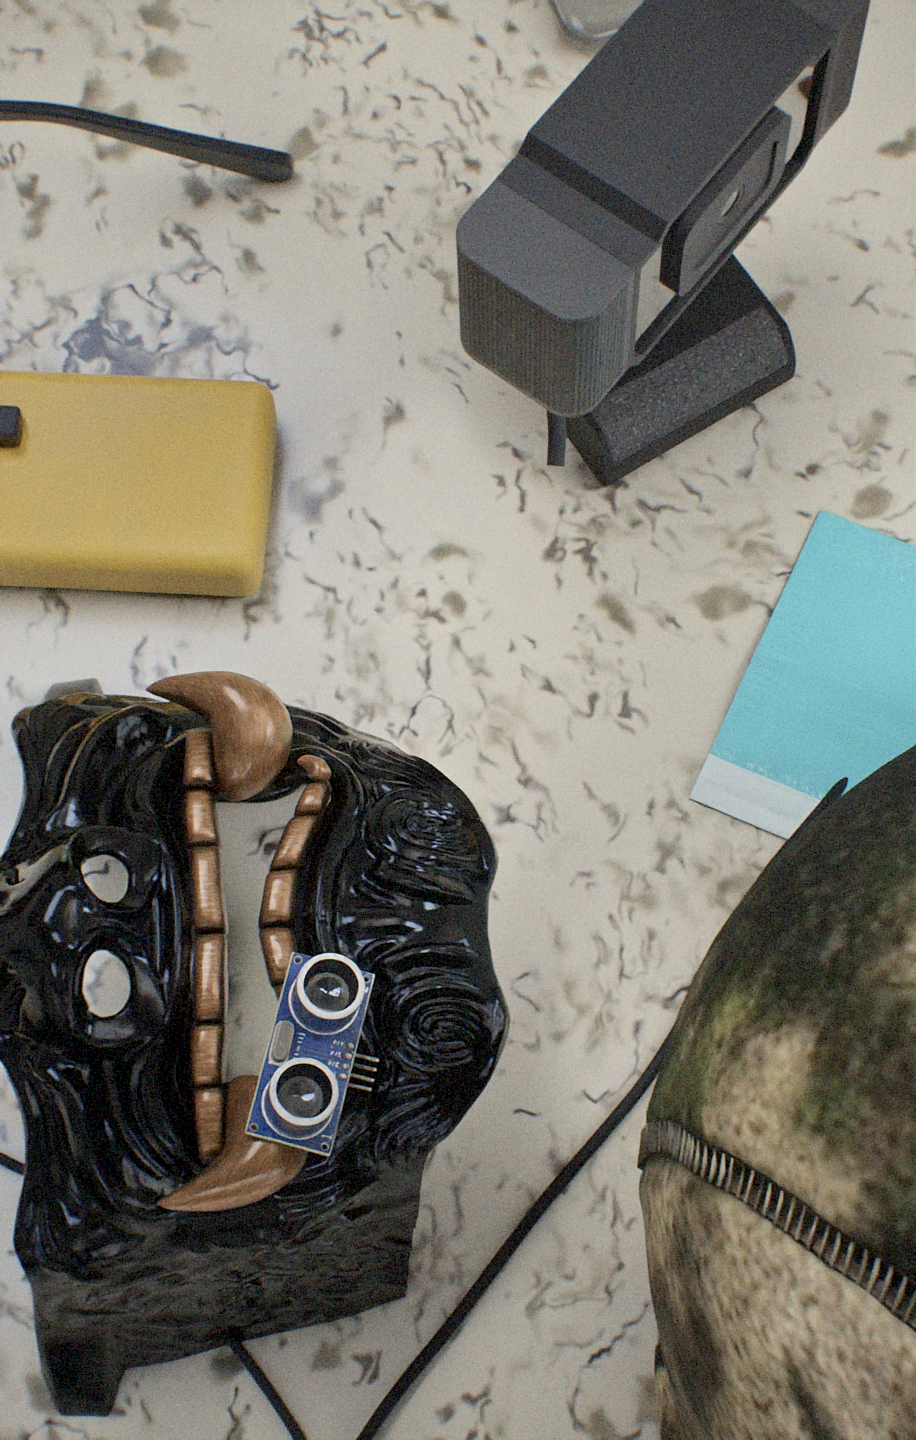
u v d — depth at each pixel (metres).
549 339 0.648
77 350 0.774
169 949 0.619
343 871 0.631
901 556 0.745
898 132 0.796
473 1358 0.670
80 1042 0.613
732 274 0.752
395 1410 0.666
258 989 0.705
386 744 0.672
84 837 0.628
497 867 0.651
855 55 0.688
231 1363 0.671
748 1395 0.396
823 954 0.399
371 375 0.770
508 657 0.738
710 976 0.428
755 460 0.758
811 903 0.411
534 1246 0.680
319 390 0.768
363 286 0.780
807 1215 0.381
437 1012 0.623
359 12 0.814
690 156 0.645
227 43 0.811
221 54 0.810
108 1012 0.703
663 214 0.639
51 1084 0.617
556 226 0.644
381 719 0.732
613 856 0.717
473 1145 0.689
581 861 0.716
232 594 0.739
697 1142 0.405
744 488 0.755
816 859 0.421
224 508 0.730
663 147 0.646
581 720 0.731
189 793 0.639
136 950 0.617
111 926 0.614
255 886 0.715
